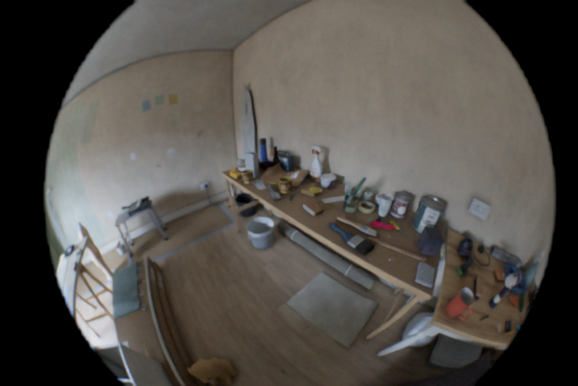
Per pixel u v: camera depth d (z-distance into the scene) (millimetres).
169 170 1728
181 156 1801
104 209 1000
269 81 1368
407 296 1015
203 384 341
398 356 571
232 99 2013
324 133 1176
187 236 1686
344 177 1192
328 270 1374
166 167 1681
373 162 980
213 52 1424
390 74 654
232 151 2370
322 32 771
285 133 1484
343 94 933
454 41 228
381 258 563
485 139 383
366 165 1025
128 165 1220
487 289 259
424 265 476
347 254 619
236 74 1744
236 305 1027
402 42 481
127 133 1069
